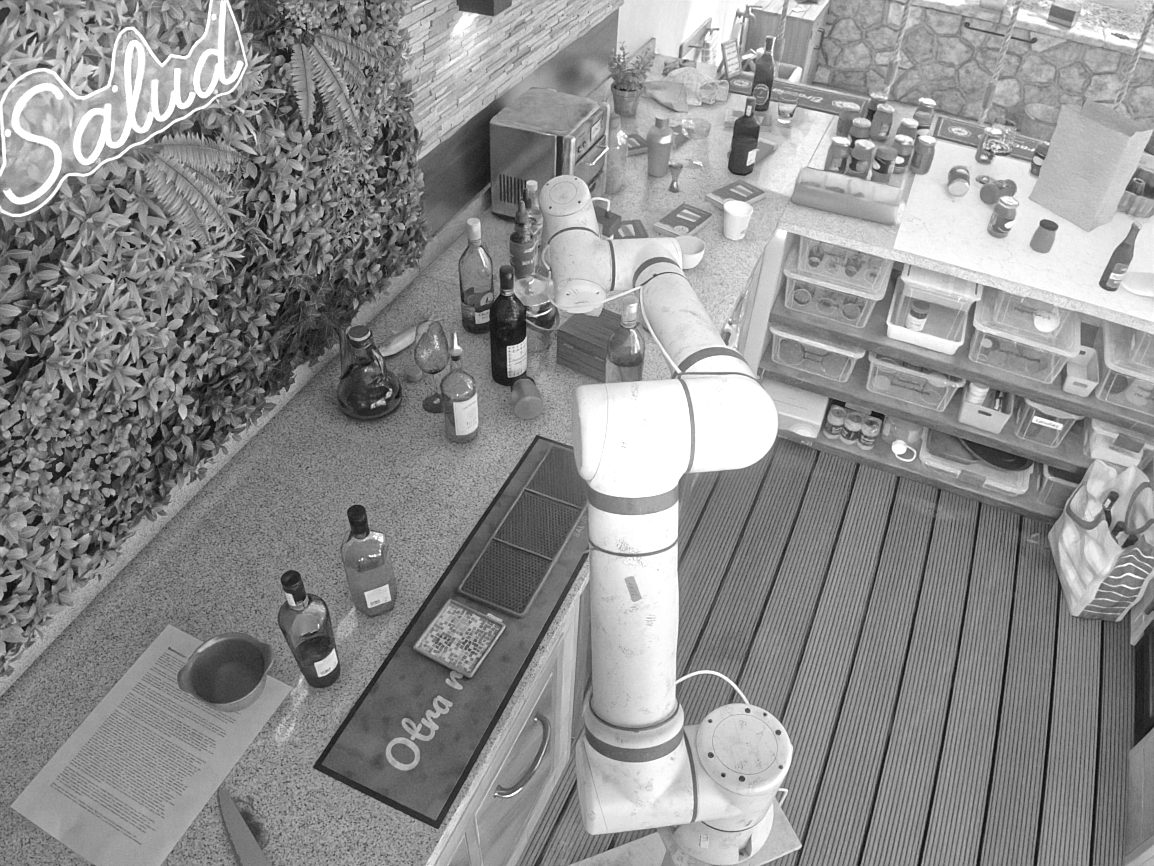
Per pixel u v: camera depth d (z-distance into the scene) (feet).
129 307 4.963
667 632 4.212
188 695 4.984
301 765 4.709
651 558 4.033
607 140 8.797
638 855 7.253
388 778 4.668
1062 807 7.584
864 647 8.871
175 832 4.390
